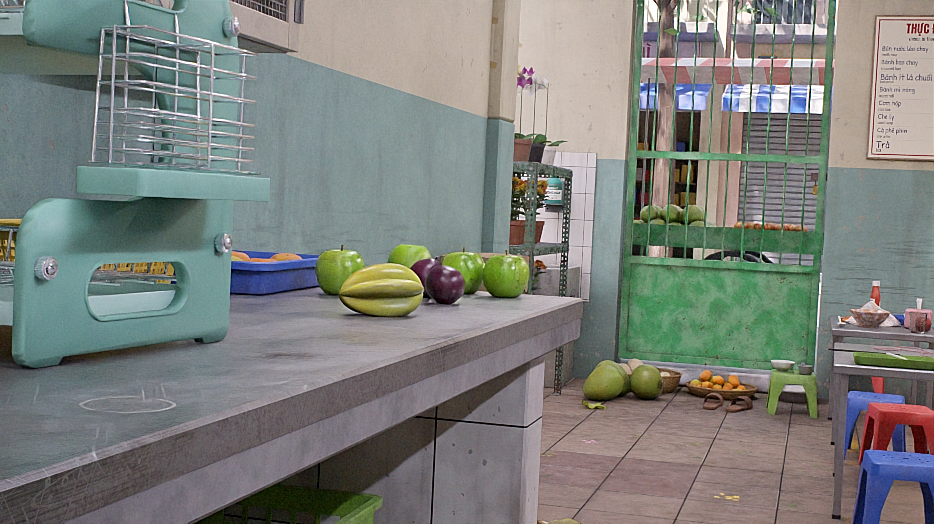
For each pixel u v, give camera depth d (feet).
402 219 11.187
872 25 21.443
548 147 20.228
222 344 3.937
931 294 21.302
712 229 29.561
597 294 22.903
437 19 11.843
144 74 3.606
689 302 22.794
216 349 3.802
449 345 4.360
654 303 22.972
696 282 22.749
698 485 14.298
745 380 22.214
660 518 12.648
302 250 9.053
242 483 2.829
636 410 19.556
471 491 6.505
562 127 22.995
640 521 12.485
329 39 9.314
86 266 3.373
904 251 21.404
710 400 20.637
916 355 14.139
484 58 13.541
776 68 31.005
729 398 21.028
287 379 3.245
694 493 13.874
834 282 21.738
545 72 23.055
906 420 15.214
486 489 6.482
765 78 31.845
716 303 22.660
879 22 21.366
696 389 21.233
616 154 22.732
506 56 13.808
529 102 23.155
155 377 3.170
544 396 20.558
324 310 5.317
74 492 2.167
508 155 14.155
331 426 3.339
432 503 6.566
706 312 22.714
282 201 8.667
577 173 22.916
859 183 21.576
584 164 22.875
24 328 3.163
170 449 2.486
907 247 21.388
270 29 6.743
